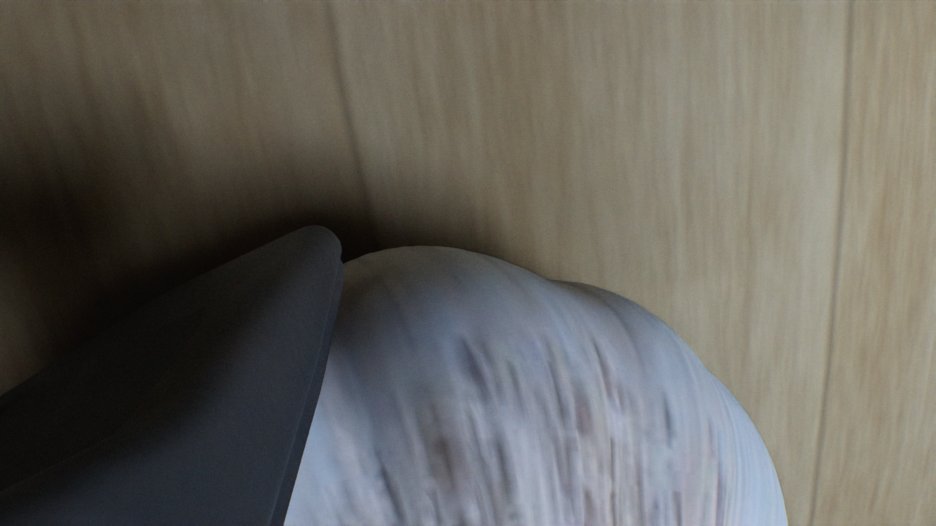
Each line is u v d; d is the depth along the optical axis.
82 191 0.082
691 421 0.072
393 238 0.093
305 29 0.081
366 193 0.090
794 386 0.119
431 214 0.093
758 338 0.113
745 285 0.109
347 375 0.066
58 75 0.077
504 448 0.062
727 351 0.113
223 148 0.084
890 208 0.110
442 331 0.066
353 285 0.072
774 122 0.099
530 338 0.067
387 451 0.064
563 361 0.067
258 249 0.067
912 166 0.108
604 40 0.090
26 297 0.085
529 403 0.064
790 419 0.122
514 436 0.063
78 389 0.056
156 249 0.087
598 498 0.065
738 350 0.113
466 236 0.095
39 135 0.079
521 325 0.068
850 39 0.097
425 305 0.068
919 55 0.101
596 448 0.065
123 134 0.081
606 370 0.070
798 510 0.131
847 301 0.115
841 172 0.105
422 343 0.066
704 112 0.096
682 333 0.109
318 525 0.062
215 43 0.080
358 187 0.090
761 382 0.117
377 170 0.089
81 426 0.051
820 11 0.095
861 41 0.098
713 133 0.098
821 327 0.115
